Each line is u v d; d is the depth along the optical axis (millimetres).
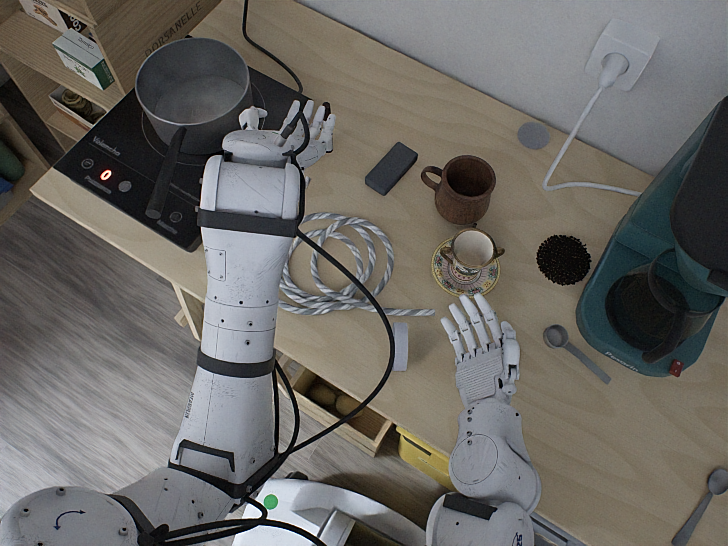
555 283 982
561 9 941
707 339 949
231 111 935
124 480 1591
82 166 981
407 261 991
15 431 1635
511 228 1022
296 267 981
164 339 1753
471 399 775
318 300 948
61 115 1696
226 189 606
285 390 1619
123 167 984
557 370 921
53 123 1684
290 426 1660
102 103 1345
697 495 851
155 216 832
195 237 934
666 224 873
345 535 1134
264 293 640
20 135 1780
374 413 1672
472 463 677
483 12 1026
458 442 709
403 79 1151
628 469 863
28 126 2052
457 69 1166
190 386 1698
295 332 935
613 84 905
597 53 918
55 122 1686
